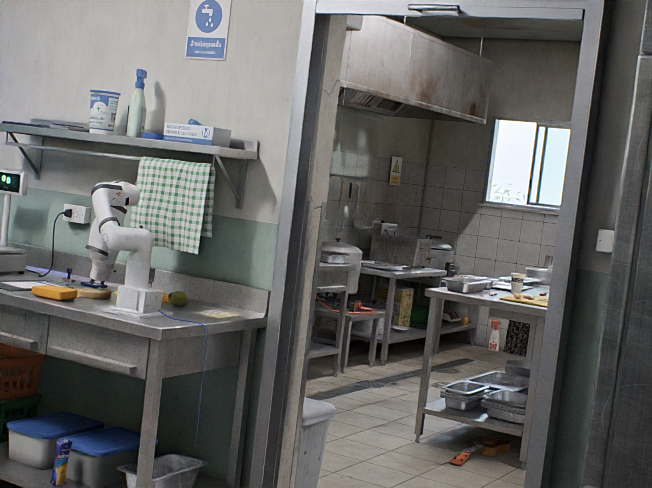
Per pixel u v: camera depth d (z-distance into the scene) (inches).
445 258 348.37
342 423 232.57
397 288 333.52
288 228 146.93
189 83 160.14
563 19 126.60
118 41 167.49
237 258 155.52
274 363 148.14
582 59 125.46
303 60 145.67
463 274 375.11
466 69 309.33
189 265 160.13
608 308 97.28
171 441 161.93
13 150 179.69
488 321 370.21
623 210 96.57
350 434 223.53
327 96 149.47
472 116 317.64
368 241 351.20
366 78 257.87
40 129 163.17
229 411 156.26
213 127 149.11
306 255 150.20
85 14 171.15
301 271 149.67
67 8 173.21
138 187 154.58
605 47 126.97
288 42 150.91
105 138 156.26
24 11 178.33
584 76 125.33
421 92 285.40
